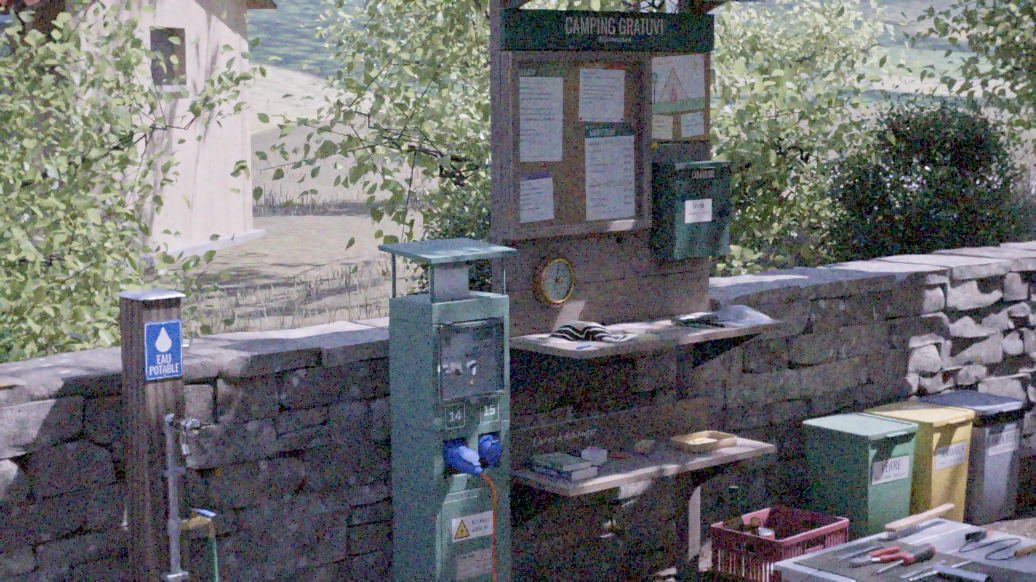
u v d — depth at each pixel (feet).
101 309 26.120
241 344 16.563
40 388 14.667
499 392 16.287
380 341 16.882
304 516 16.417
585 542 18.954
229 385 15.797
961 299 23.043
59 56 26.689
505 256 16.127
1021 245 25.646
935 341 22.840
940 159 28.562
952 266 22.924
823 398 21.380
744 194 29.685
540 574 18.563
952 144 27.717
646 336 17.021
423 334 15.838
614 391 19.043
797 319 20.961
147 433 14.734
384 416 16.926
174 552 14.867
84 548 14.975
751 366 20.503
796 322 20.937
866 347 21.801
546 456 17.318
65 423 14.773
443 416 15.913
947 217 27.699
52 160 32.350
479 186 30.060
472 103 80.391
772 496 20.951
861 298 21.671
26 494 14.581
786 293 20.735
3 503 14.443
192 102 31.890
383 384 16.957
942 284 22.880
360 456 16.821
